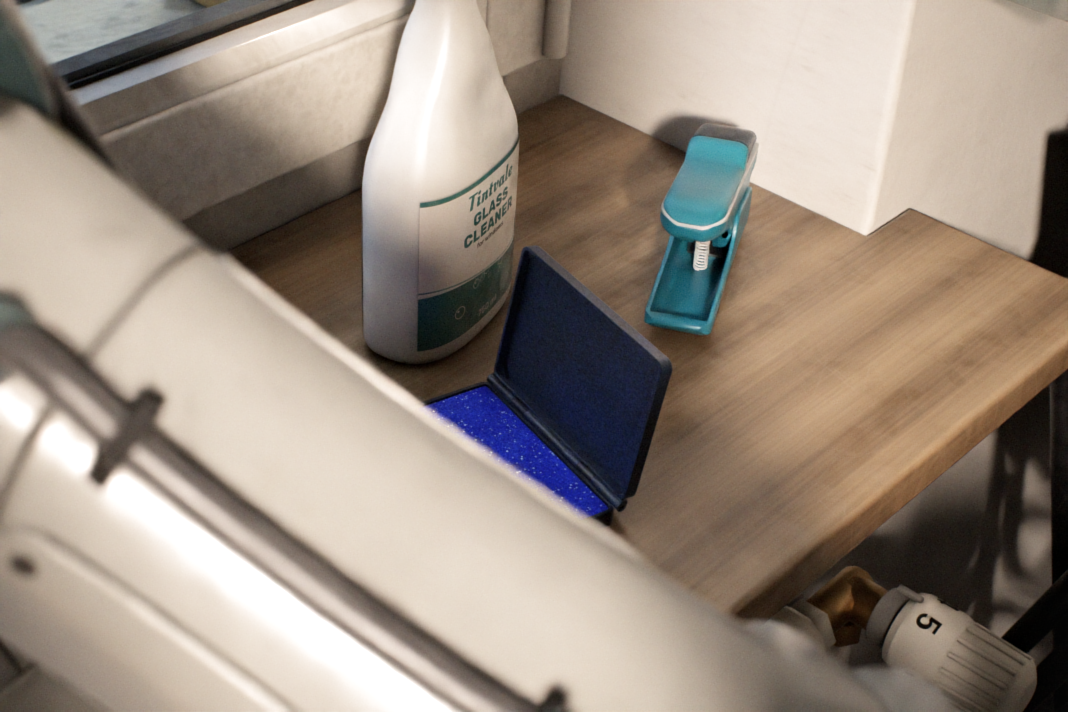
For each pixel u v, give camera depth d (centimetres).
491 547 26.5
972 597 153.1
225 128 91.2
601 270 98.5
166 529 24.9
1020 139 115.1
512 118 88.6
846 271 99.7
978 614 156.9
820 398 89.8
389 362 90.4
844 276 99.3
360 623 24.6
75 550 25.0
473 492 26.9
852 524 82.9
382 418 26.9
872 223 103.6
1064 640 117.1
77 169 26.2
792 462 85.5
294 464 25.7
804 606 99.8
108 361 25.0
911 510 131.1
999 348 94.3
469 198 85.9
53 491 24.7
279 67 92.5
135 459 24.1
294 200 100.9
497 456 83.3
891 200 104.1
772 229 103.0
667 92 109.8
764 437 87.0
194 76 89.5
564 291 83.1
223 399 25.6
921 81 100.1
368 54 96.9
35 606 26.0
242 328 26.3
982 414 90.1
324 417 26.2
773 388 90.3
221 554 25.0
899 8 95.6
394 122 83.6
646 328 94.1
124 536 24.9
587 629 26.5
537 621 26.3
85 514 24.8
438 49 82.5
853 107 100.5
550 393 85.1
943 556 141.8
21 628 27.2
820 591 101.8
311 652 25.3
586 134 111.1
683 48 107.4
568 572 26.9
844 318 95.8
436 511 26.4
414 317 87.9
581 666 26.3
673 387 89.9
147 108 87.3
